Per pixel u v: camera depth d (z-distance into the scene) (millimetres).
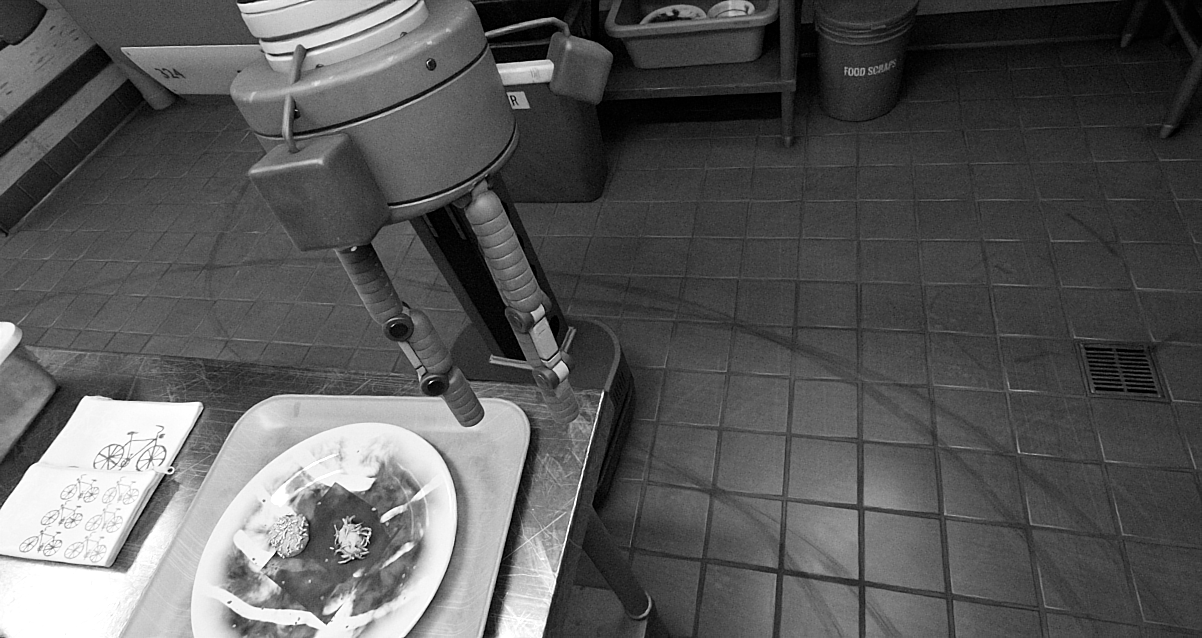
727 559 1447
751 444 1603
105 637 642
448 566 617
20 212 2897
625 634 1154
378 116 236
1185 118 1987
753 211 2092
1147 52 2199
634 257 2067
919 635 1289
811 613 1350
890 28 1986
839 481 1506
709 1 2321
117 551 696
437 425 716
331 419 748
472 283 1335
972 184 1988
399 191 253
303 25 231
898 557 1383
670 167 2302
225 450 735
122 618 651
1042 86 2194
